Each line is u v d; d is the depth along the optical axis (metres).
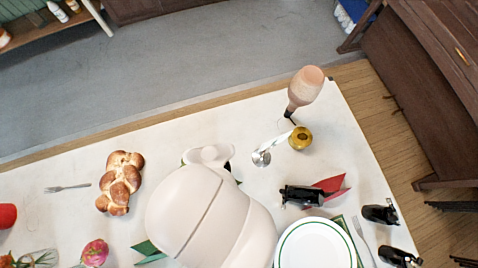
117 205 0.523
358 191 0.589
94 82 1.578
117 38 1.749
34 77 1.606
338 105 0.692
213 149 0.297
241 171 0.609
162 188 0.119
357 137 0.650
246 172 0.608
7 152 1.355
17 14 1.580
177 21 1.819
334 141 0.645
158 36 1.751
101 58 1.667
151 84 1.569
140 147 0.633
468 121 0.990
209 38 1.741
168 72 1.610
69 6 1.599
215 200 0.119
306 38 1.754
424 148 1.332
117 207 0.520
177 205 0.109
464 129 1.023
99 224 0.548
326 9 1.903
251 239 0.112
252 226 0.118
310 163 0.619
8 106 1.501
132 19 1.776
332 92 0.711
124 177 0.553
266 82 1.578
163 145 0.636
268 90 1.555
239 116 0.673
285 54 1.684
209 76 1.597
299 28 1.797
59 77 1.601
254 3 1.913
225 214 0.116
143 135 0.647
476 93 0.770
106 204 0.518
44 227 0.538
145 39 1.740
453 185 1.003
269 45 1.717
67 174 0.598
